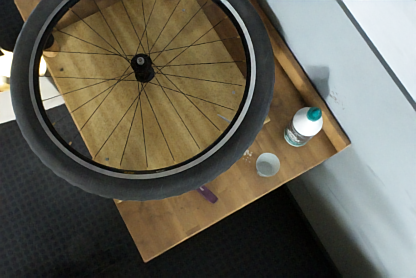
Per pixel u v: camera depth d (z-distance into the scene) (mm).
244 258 1916
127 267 1906
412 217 1002
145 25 1163
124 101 1183
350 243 1506
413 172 902
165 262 1911
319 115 982
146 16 1250
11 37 2195
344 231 1502
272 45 1211
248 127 1045
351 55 899
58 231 1946
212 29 1240
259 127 1056
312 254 1921
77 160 1037
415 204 960
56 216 1963
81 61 1213
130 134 1159
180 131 1161
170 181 1012
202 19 1248
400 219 1063
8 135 2061
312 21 980
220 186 1138
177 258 1916
